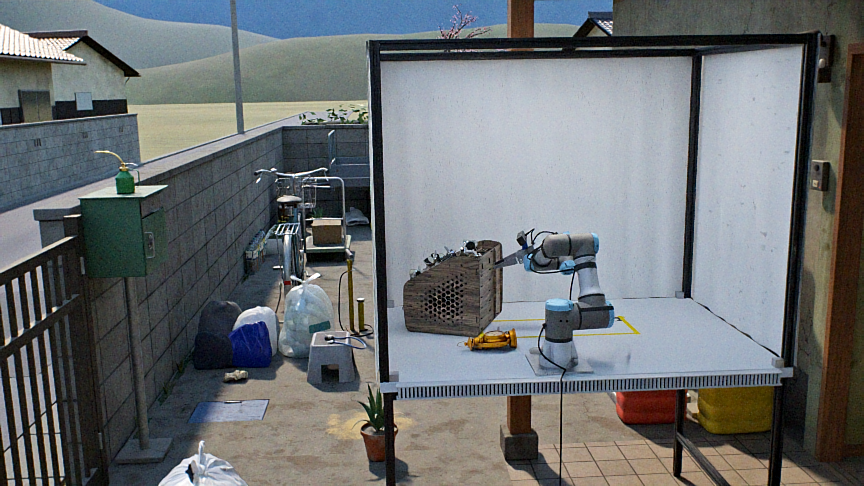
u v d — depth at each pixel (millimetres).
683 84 3297
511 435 3759
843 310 3559
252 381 4863
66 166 15612
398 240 3352
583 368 2579
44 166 14581
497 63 3234
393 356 2756
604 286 3440
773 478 2662
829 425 3662
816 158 3834
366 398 4563
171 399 4600
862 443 3747
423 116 3261
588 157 3331
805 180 2464
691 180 3337
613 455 3804
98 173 17390
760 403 3990
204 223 6017
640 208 3381
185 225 5425
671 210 3390
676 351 2756
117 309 3977
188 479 2223
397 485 3553
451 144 3286
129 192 3582
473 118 3273
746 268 2915
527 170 3326
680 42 2362
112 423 3854
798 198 2473
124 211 3497
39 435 2923
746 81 2876
